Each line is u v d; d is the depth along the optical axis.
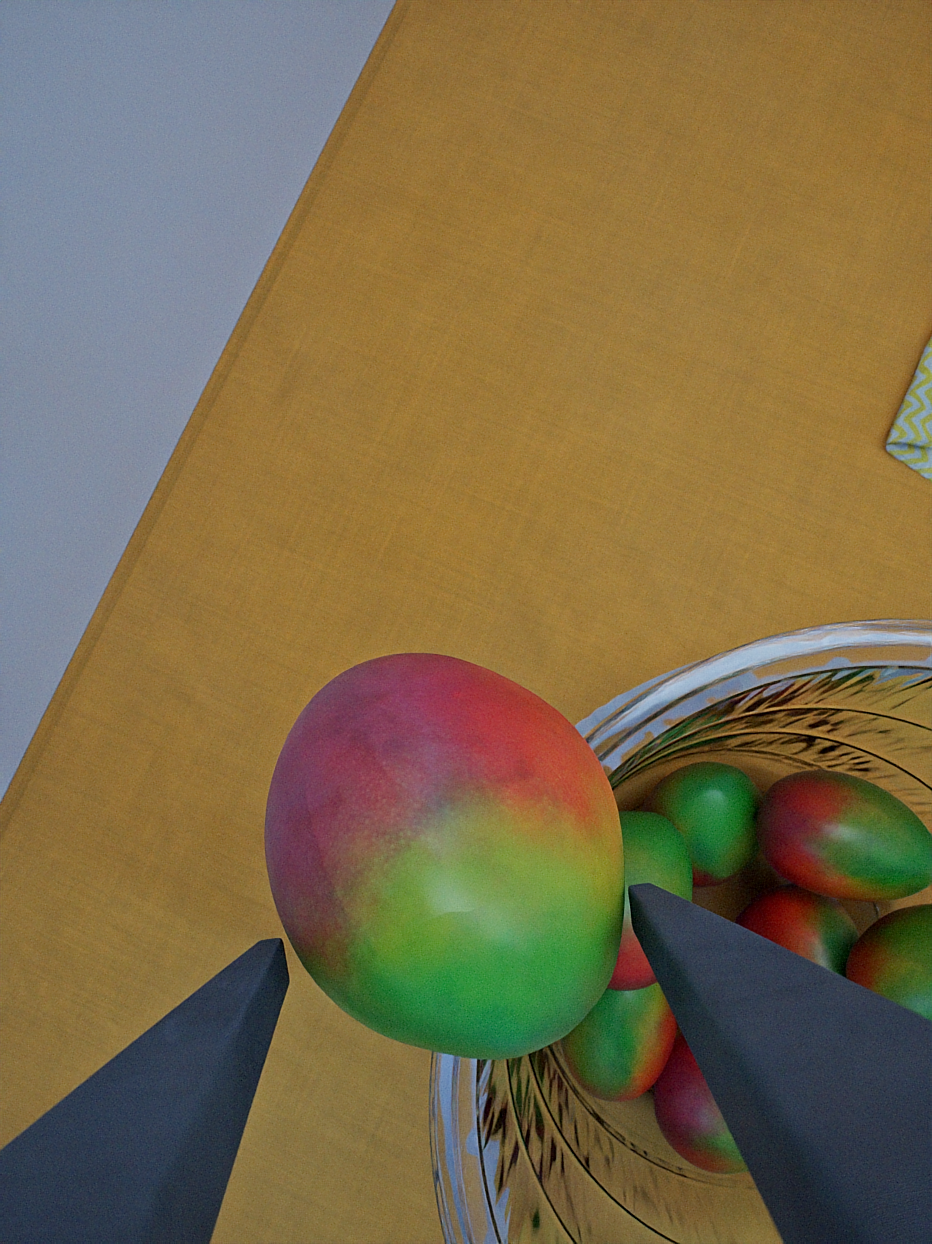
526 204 0.608
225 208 0.531
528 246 0.604
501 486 0.581
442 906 0.135
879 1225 0.073
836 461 0.576
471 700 0.165
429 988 0.134
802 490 0.574
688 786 0.467
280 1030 0.539
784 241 0.598
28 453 0.450
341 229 0.610
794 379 0.585
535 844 0.144
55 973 0.548
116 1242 0.085
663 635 0.564
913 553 0.566
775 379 0.585
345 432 0.590
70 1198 0.092
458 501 0.581
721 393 0.585
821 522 0.571
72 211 0.409
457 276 0.603
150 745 0.565
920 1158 0.080
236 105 0.499
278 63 0.522
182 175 0.478
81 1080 0.539
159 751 0.565
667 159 0.609
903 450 0.573
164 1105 0.108
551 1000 0.138
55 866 0.557
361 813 0.143
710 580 0.568
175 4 0.418
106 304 0.461
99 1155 0.099
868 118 0.609
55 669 0.561
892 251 0.595
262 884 0.551
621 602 0.568
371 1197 0.524
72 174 0.400
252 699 0.567
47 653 0.544
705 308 0.594
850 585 0.565
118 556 0.579
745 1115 0.102
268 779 0.560
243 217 0.555
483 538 0.577
